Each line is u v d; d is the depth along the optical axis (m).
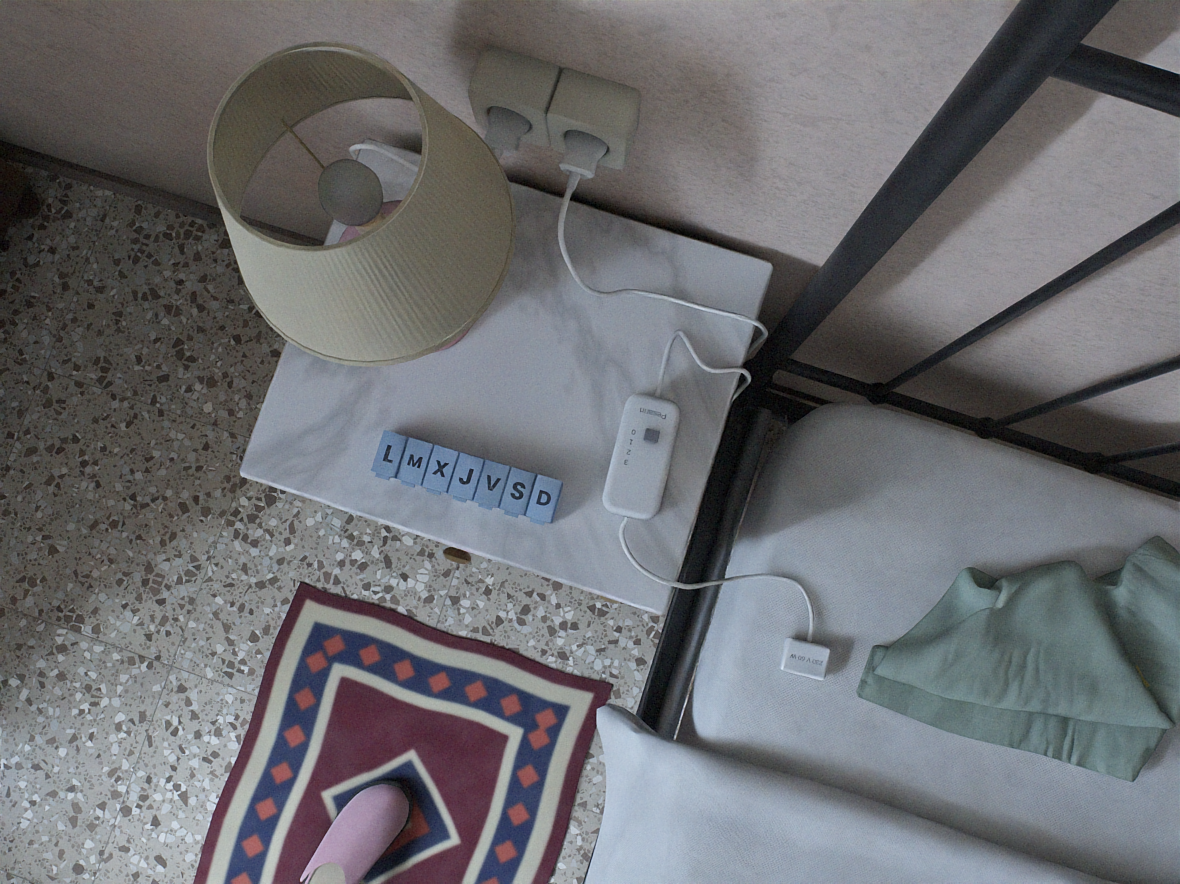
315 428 0.930
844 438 1.047
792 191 0.818
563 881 1.498
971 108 0.486
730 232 0.956
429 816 1.507
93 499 1.583
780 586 1.026
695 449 0.926
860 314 1.071
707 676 1.073
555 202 0.960
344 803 1.510
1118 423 1.151
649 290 0.947
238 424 1.599
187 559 1.569
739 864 0.966
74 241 1.644
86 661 1.548
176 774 1.523
